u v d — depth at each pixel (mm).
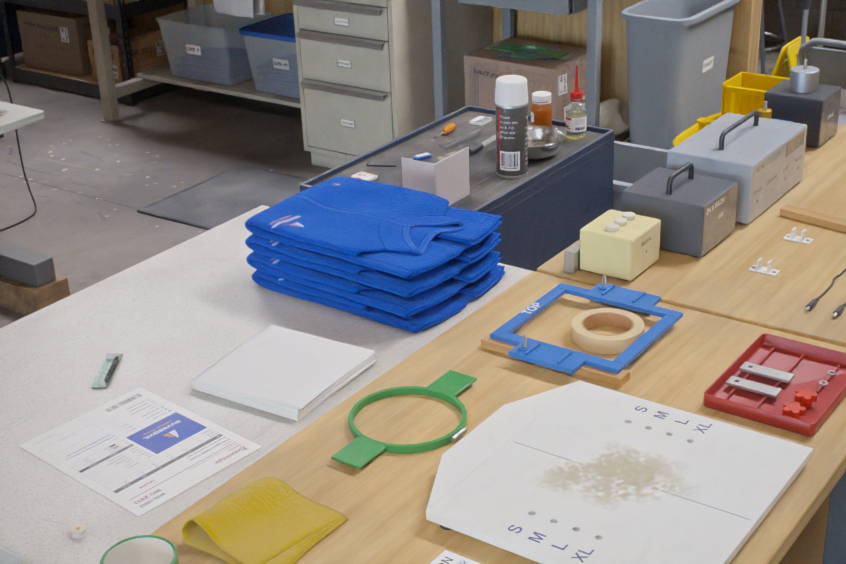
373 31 5012
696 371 1895
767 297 2113
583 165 2844
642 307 2046
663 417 1734
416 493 1633
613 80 5303
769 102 2785
